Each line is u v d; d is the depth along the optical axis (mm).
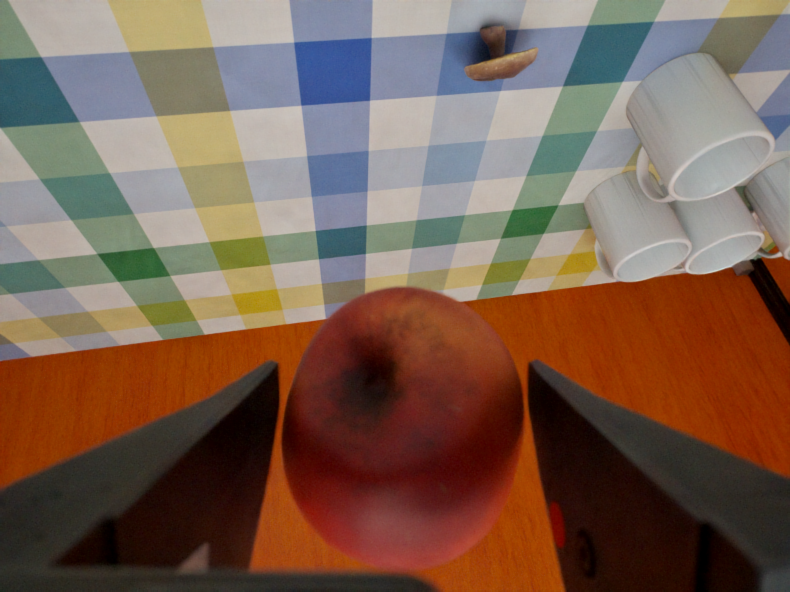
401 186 527
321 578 51
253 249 576
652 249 599
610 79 453
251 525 109
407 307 120
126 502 66
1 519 61
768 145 419
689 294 805
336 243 593
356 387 120
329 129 447
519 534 623
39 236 500
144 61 365
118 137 417
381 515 104
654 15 404
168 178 464
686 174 478
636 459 76
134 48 356
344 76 404
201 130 425
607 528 85
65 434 650
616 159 549
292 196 512
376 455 104
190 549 82
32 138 404
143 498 69
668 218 539
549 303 783
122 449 80
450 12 373
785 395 731
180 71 377
